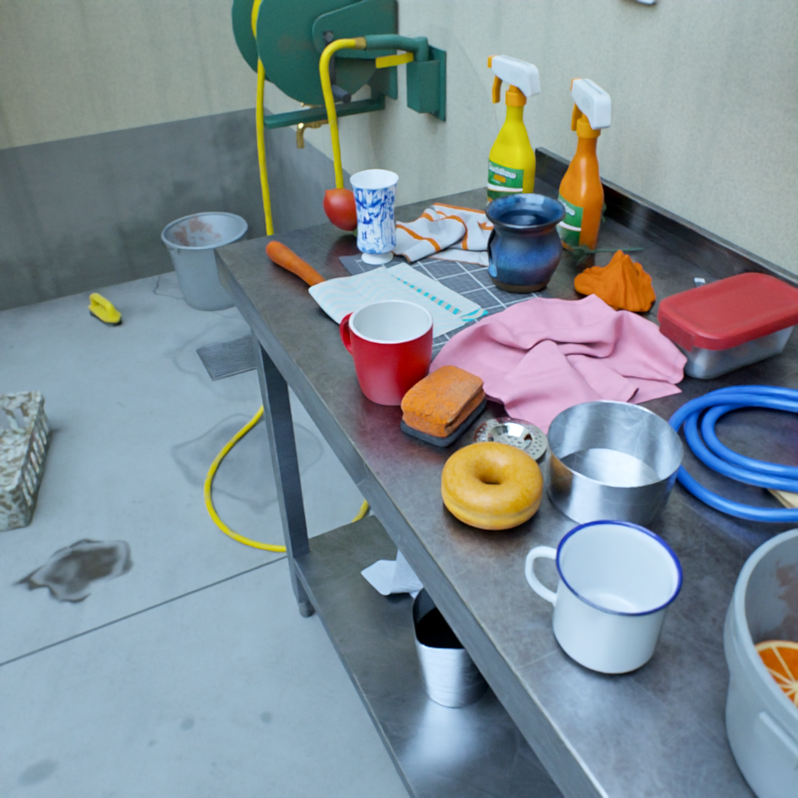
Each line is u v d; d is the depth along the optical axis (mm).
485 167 1553
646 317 985
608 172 1237
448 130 1643
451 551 680
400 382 824
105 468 2059
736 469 727
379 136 1963
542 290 1042
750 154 986
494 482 732
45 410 2272
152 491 1983
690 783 513
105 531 1875
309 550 1538
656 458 744
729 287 912
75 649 1607
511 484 688
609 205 1219
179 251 2557
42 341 2578
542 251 989
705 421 798
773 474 722
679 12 1023
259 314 1021
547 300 1017
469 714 1254
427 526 704
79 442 2149
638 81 1123
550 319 979
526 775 1172
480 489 683
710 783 512
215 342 2546
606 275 1030
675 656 590
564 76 1266
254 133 2819
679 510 713
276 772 1389
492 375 888
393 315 870
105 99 2541
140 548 1828
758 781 495
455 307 1005
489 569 662
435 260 1120
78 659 1588
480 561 670
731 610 491
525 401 835
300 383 925
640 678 576
